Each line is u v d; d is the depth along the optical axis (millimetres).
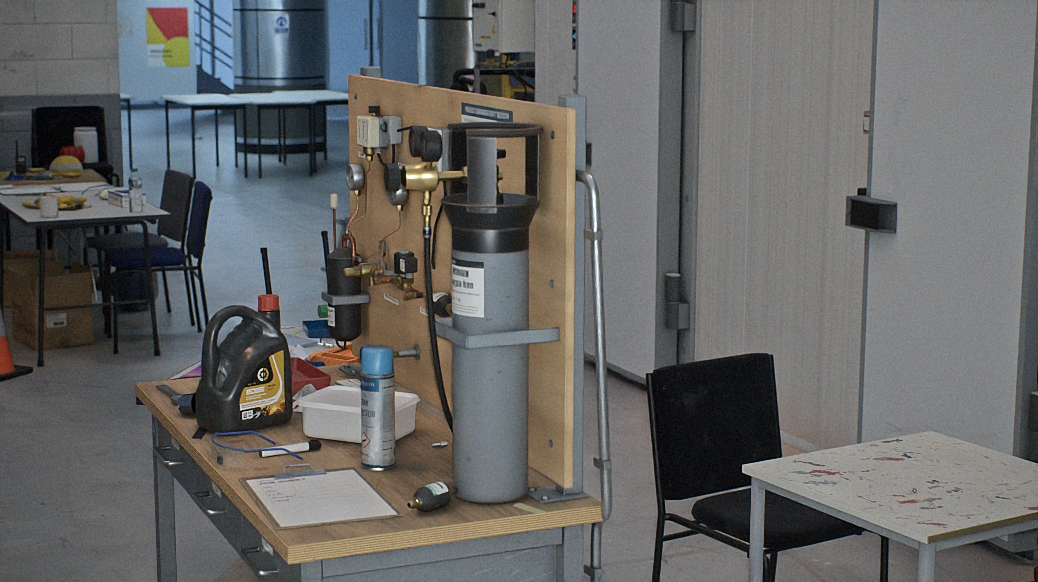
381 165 3910
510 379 3061
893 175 5872
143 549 5588
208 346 3553
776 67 6769
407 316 3816
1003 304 5388
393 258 3877
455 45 14117
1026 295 5283
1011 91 5285
